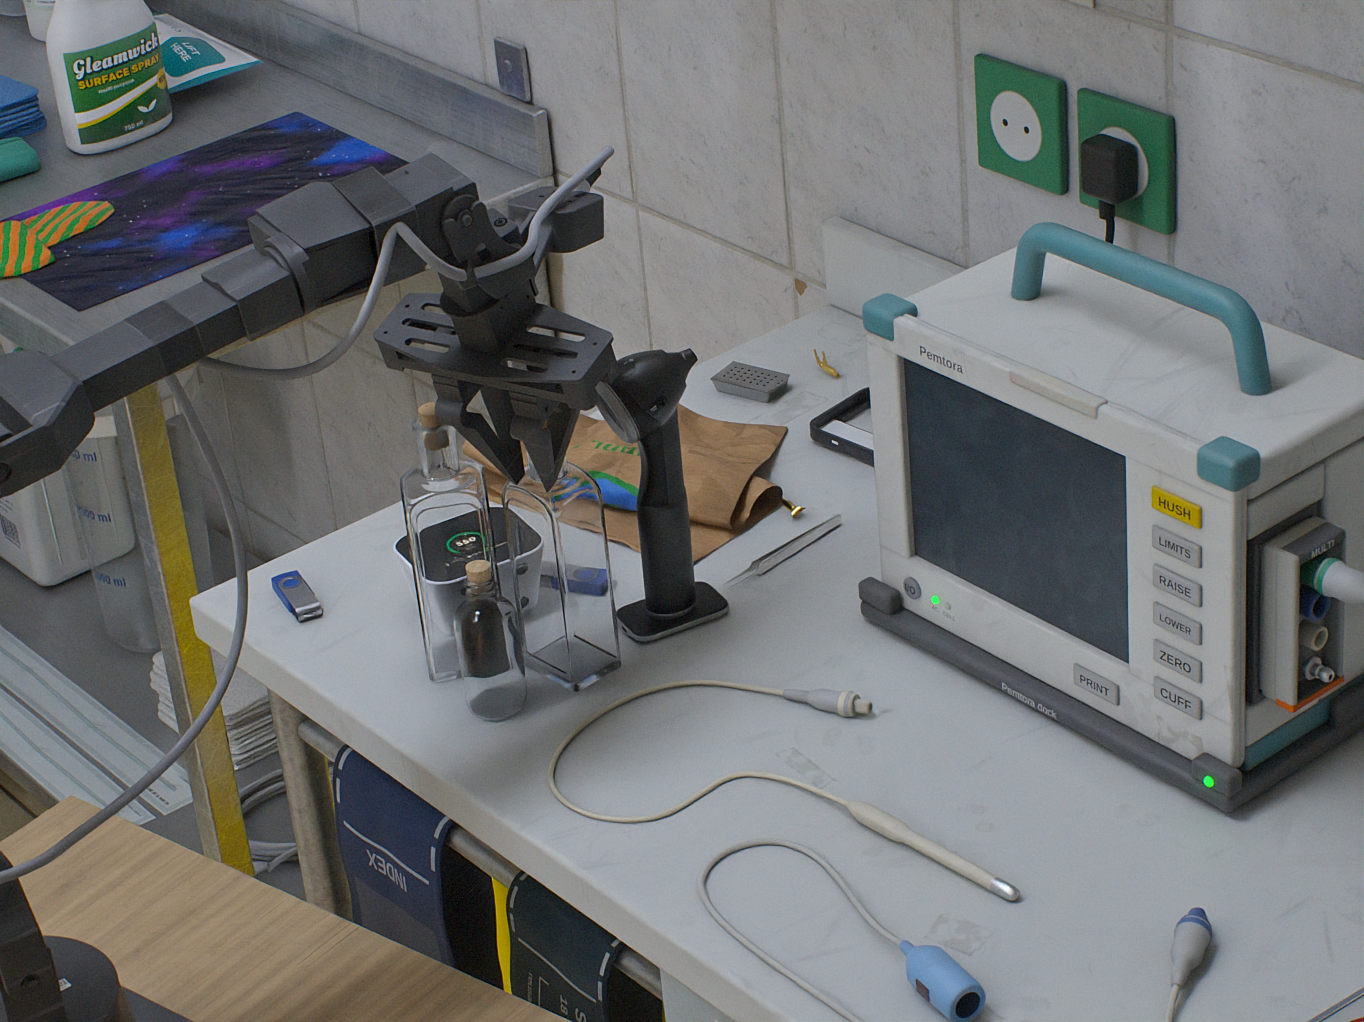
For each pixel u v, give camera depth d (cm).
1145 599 169.1
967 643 184.3
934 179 217.4
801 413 215.7
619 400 181.7
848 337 225.5
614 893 168.3
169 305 160.6
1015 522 176.9
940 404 178.3
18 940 162.8
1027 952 160.3
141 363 157.4
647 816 173.8
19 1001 165.1
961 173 214.9
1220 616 164.4
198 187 262.0
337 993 181.5
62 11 265.3
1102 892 164.2
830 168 226.8
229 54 283.5
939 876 166.9
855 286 226.9
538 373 170.3
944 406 178.0
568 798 176.7
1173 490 163.6
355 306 297.0
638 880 169.1
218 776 260.0
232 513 169.7
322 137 269.4
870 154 222.3
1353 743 174.2
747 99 231.8
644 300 254.8
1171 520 164.7
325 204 164.4
